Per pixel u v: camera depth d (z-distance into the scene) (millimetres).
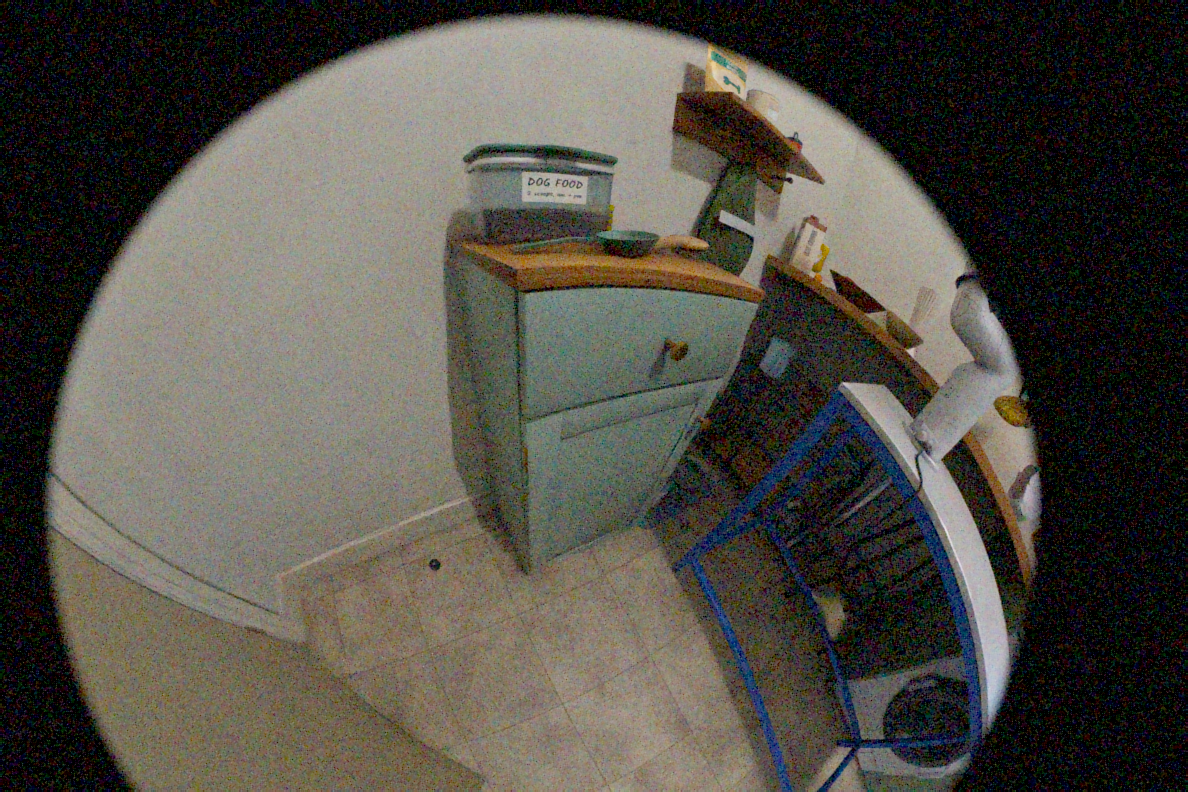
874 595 629
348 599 837
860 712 483
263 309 244
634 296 240
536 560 759
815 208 306
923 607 404
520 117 157
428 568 914
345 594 845
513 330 254
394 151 153
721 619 715
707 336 326
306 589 837
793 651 753
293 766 226
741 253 425
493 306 277
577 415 366
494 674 755
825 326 670
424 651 776
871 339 492
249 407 348
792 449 398
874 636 595
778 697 672
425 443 673
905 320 316
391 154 156
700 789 541
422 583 887
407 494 786
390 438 607
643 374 349
